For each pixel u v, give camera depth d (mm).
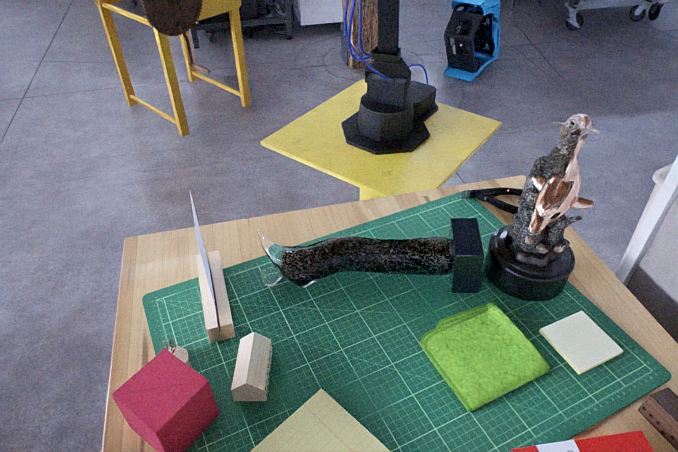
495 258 735
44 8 4117
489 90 2945
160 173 2305
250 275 777
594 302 738
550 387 629
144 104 2693
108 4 2416
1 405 1427
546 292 722
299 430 580
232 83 3021
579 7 3604
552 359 660
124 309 729
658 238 770
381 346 677
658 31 3692
